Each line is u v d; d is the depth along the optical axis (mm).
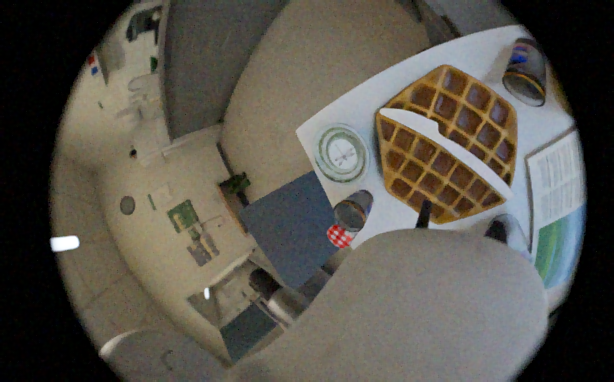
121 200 1148
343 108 192
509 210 97
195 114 1353
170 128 1220
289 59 890
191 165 2126
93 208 634
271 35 825
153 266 1418
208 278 2033
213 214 2319
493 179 94
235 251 2473
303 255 640
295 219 624
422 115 127
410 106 127
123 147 1105
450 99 98
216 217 2348
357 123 192
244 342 1549
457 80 83
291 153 1399
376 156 199
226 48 756
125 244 1125
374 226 259
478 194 118
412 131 140
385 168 182
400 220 220
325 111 211
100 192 840
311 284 2202
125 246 1118
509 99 55
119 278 739
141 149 1154
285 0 529
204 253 2068
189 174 2092
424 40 388
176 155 1775
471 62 66
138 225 1360
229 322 2020
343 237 238
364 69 672
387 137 166
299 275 621
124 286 760
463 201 134
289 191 612
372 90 156
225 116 1903
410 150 151
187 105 1114
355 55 647
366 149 180
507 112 59
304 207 654
